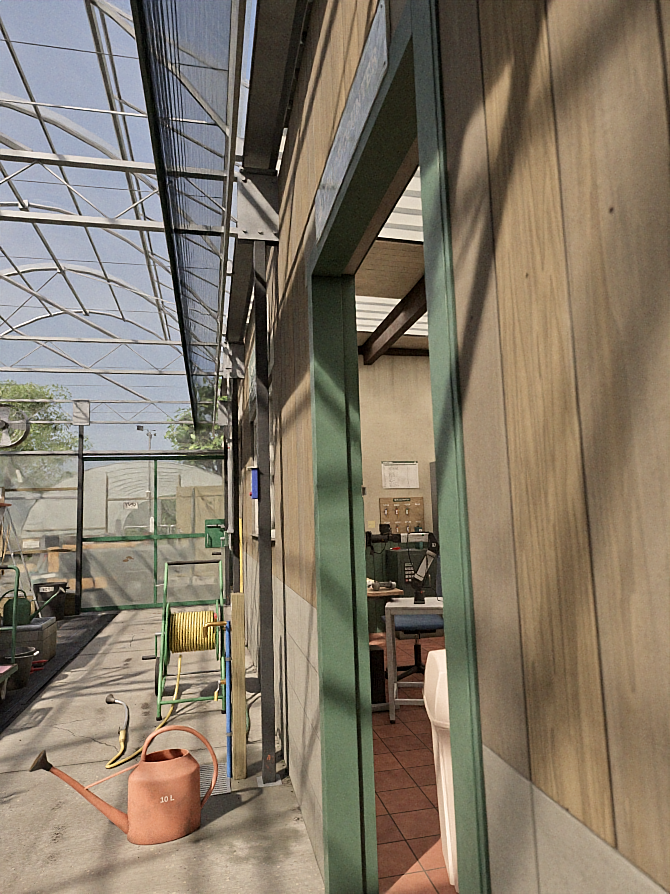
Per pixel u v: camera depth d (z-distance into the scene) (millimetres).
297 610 2520
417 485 6462
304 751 2359
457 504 874
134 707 3933
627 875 539
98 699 4144
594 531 580
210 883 1996
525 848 712
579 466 603
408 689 4125
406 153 1399
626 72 533
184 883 2001
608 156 557
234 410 5907
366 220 1708
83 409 8443
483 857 806
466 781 850
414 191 3593
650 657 508
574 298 609
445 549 918
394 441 6475
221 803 2555
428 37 975
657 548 499
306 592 2287
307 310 2218
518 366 719
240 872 2051
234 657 2844
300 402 2401
